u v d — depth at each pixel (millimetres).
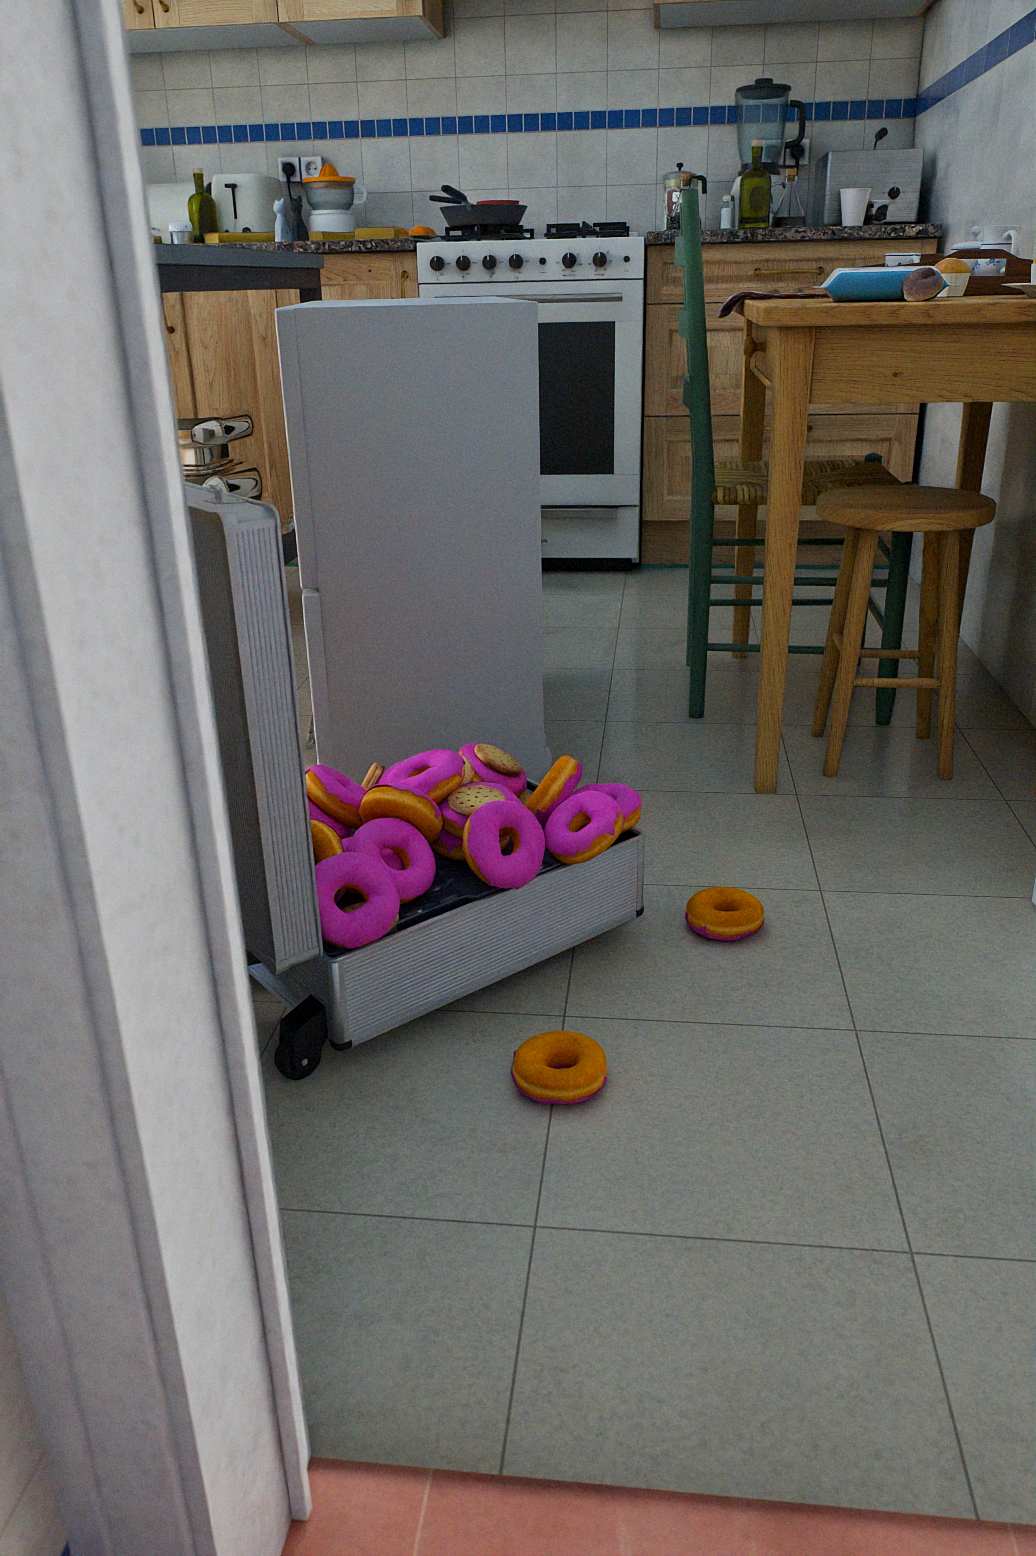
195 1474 644
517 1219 1067
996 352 1644
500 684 1770
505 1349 937
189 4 3189
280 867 1132
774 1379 907
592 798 1404
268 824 1109
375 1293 992
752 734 2183
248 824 1128
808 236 2980
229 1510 687
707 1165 1126
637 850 1463
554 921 1404
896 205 3147
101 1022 529
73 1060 528
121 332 513
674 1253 1026
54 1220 568
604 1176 1116
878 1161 1127
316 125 3567
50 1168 555
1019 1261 1009
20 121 429
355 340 1564
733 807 1885
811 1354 927
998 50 2540
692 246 1948
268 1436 756
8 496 438
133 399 522
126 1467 634
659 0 3062
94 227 486
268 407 3339
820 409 3172
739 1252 1025
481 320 1570
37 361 445
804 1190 1093
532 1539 795
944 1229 1045
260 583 1030
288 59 3509
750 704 2337
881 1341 937
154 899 562
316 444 1610
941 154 3055
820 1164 1125
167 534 545
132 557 529
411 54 3467
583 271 3072
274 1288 726
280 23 3199
